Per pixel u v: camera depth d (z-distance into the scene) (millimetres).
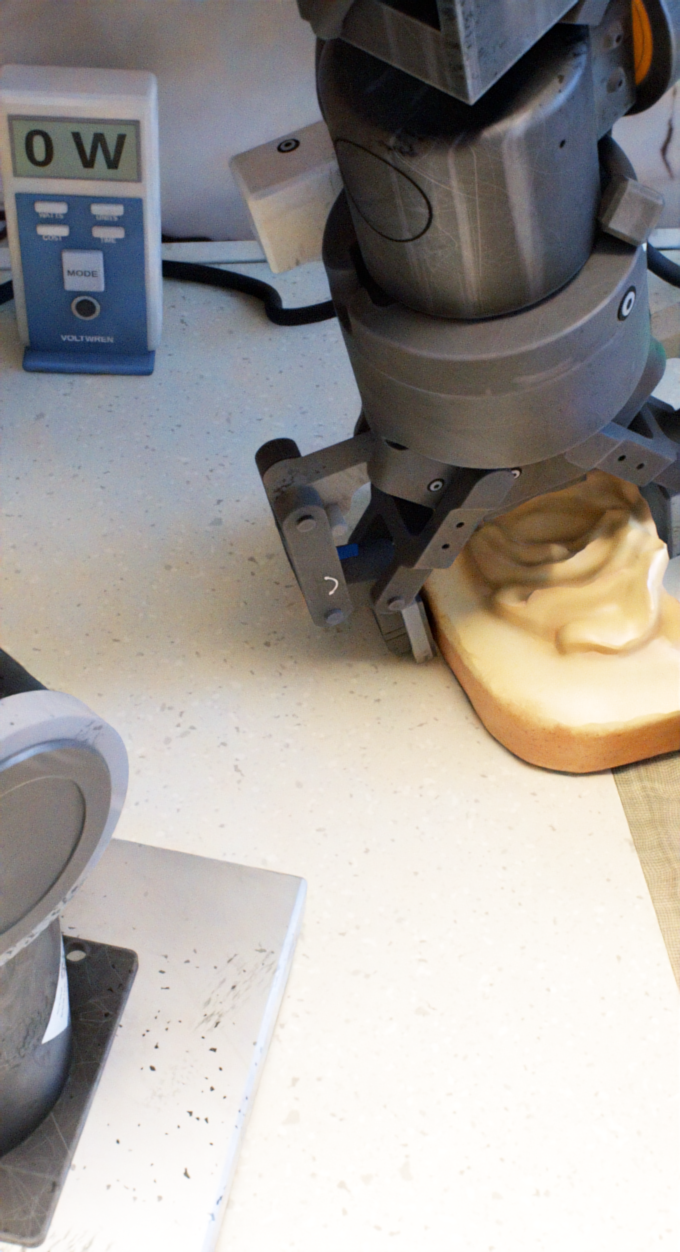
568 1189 411
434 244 352
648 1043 440
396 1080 428
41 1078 380
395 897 466
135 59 604
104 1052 406
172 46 602
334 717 509
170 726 502
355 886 467
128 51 601
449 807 488
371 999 443
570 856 479
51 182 564
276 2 596
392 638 508
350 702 513
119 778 316
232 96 620
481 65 307
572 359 376
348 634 533
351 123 336
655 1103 428
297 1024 437
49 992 366
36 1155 387
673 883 474
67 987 417
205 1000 422
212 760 495
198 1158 393
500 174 335
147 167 561
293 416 604
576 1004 446
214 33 601
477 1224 403
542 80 330
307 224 437
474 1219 404
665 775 500
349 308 382
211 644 526
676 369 638
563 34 336
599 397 394
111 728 304
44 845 306
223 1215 399
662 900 470
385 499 472
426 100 334
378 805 487
